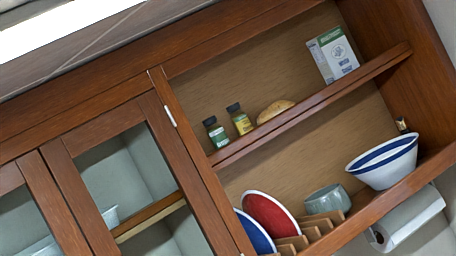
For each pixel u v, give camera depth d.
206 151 2.276
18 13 0.804
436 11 2.348
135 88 1.879
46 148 1.752
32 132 1.743
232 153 2.078
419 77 2.464
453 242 2.666
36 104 1.754
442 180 2.612
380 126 2.593
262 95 2.398
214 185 1.933
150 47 1.911
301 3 2.154
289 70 2.461
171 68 1.933
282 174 2.383
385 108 2.616
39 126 1.753
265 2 2.093
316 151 2.456
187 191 1.896
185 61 1.955
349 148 2.517
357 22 2.558
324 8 2.568
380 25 2.492
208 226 1.906
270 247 2.057
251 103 2.375
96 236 1.770
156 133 1.884
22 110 1.737
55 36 0.904
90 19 0.915
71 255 1.736
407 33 2.426
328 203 2.258
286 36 2.478
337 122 2.513
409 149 2.308
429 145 2.551
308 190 2.417
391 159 2.289
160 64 1.921
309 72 2.495
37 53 1.242
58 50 1.342
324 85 2.514
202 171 1.924
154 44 1.918
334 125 2.505
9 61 1.168
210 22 2.003
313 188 2.426
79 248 1.747
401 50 2.418
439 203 2.464
